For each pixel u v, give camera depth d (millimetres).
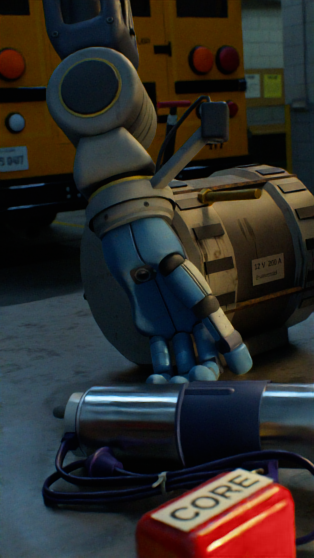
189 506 302
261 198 720
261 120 13248
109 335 735
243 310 692
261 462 425
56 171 5419
